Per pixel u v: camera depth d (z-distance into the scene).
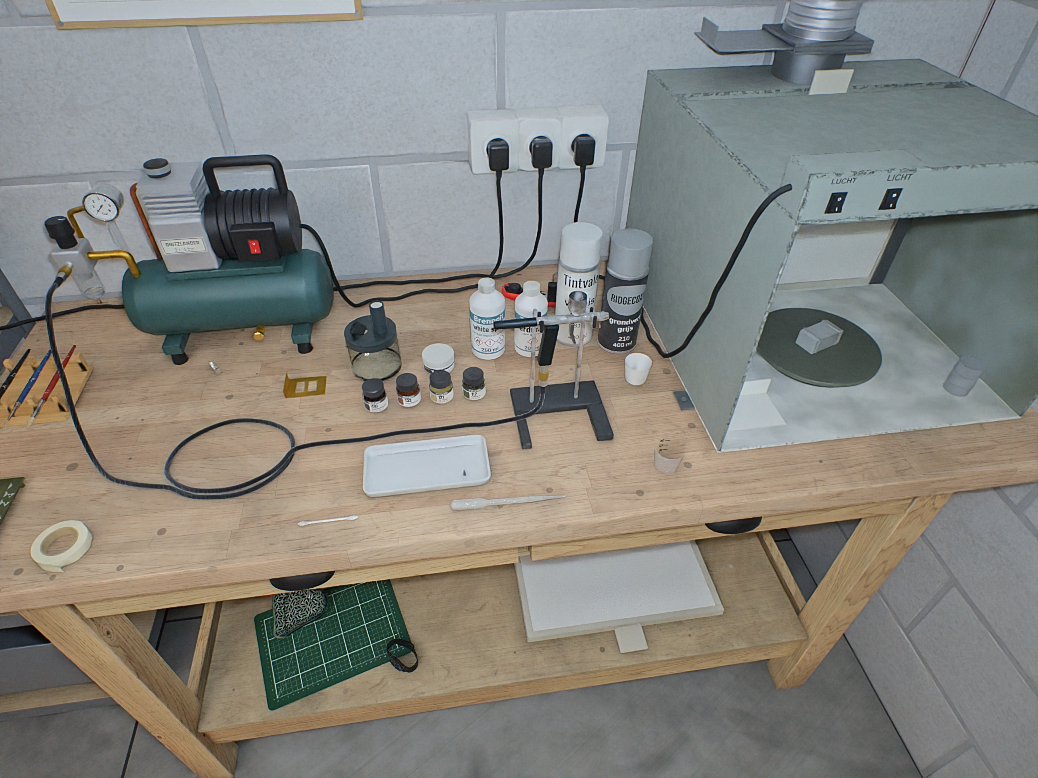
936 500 1.017
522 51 0.990
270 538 0.787
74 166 1.006
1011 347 0.947
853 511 0.998
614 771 1.399
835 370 0.987
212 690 1.275
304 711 1.246
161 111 0.971
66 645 0.928
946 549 1.260
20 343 1.208
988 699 1.194
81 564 0.759
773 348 1.025
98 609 0.874
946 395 0.978
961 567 1.227
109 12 0.869
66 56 0.904
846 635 1.620
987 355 0.989
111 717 1.476
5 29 0.872
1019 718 1.131
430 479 0.853
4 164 0.988
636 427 0.930
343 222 1.139
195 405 0.959
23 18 0.868
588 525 0.813
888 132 0.827
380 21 0.933
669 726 1.468
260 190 0.918
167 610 1.671
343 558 0.782
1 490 0.824
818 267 1.165
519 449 0.897
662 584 1.433
